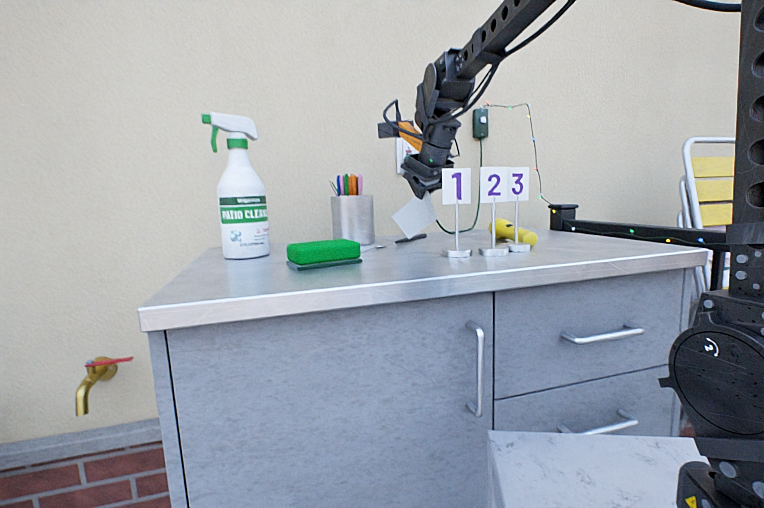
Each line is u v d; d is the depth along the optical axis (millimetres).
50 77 837
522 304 598
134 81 881
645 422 709
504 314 591
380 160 1065
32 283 879
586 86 1217
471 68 608
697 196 1046
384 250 778
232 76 936
